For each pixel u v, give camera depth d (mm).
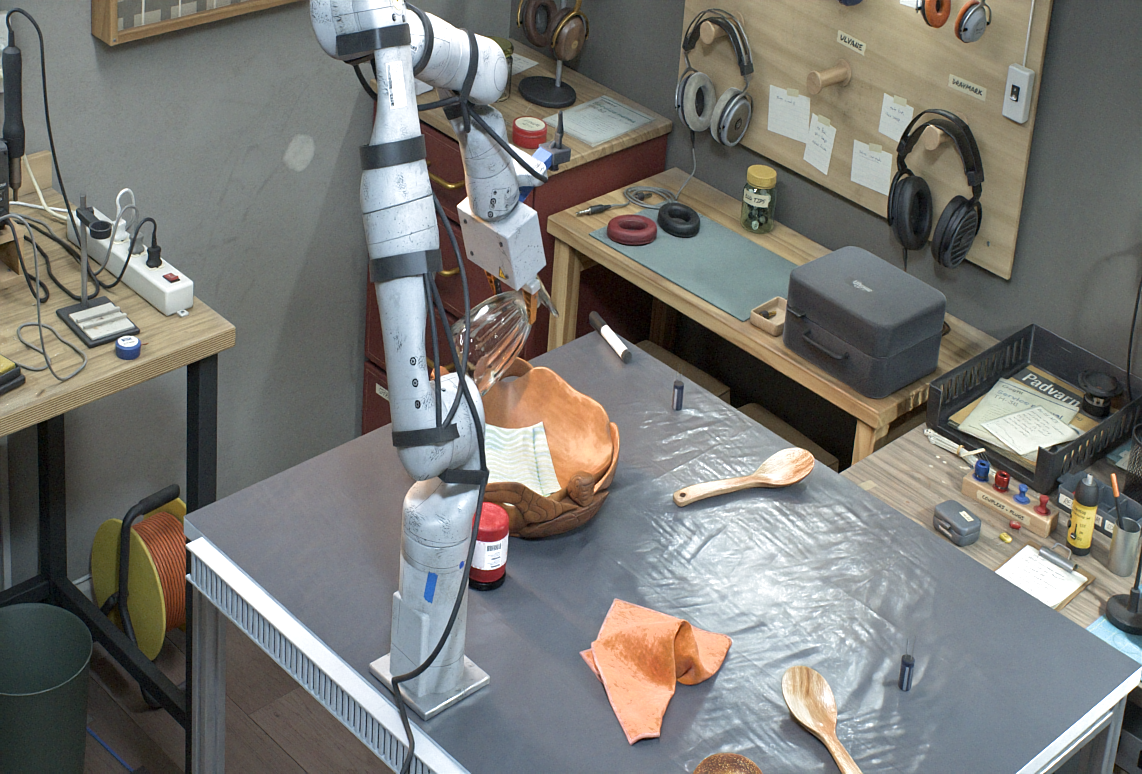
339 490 2916
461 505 2456
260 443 4279
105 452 3969
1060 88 3456
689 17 4029
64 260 3426
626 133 4065
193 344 3230
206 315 3309
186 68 3847
